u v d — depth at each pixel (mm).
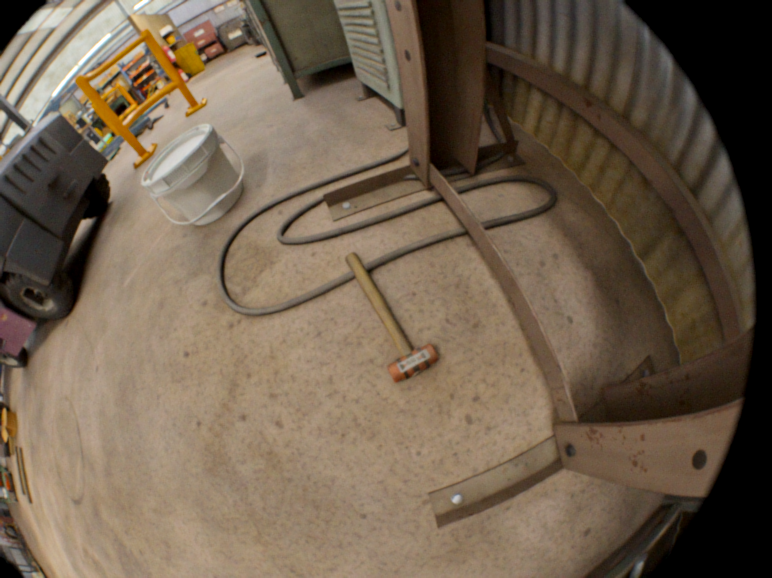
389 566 323
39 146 565
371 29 475
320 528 392
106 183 1296
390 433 445
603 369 349
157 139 1742
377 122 837
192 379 603
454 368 460
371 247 614
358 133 830
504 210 559
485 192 594
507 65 446
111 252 1056
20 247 547
